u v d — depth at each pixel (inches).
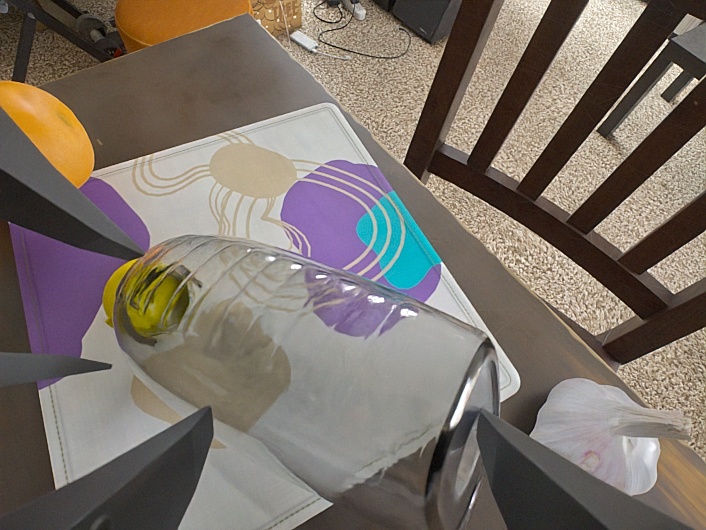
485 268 10.41
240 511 7.45
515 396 8.95
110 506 2.91
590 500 2.94
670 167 62.83
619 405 7.05
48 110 8.82
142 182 10.66
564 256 53.57
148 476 3.33
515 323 9.76
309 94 12.87
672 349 48.59
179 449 3.78
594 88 15.92
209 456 7.82
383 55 69.95
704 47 51.02
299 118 12.18
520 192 20.86
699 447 43.51
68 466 7.56
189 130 11.78
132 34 43.25
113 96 12.17
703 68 49.92
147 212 10.25
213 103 12.36
